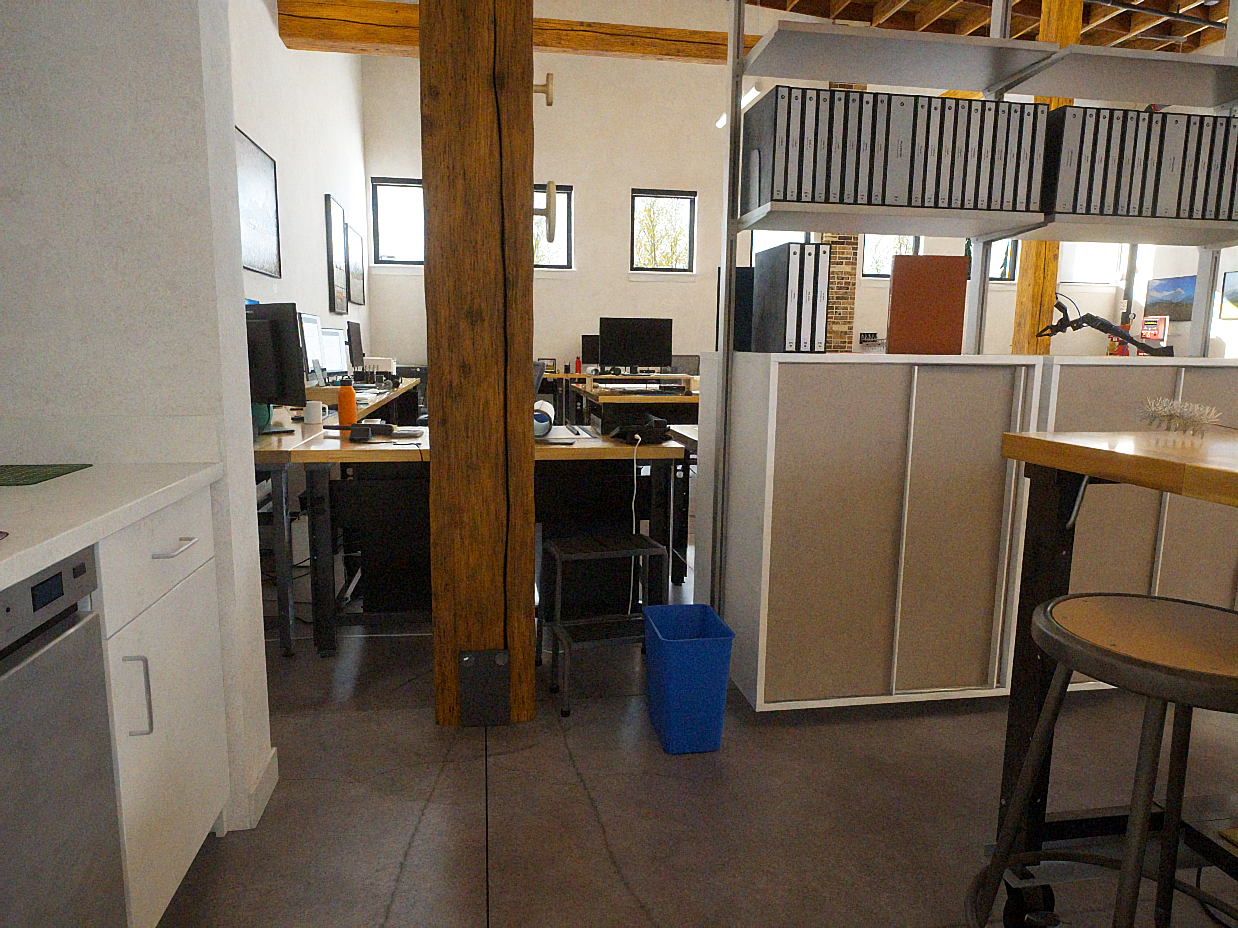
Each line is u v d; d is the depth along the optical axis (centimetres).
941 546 230.3
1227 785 204.9
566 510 291.2
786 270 211.5
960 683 238.4
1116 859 135.0
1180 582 245.6
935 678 236.7
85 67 153.4
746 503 231.6
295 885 163.0
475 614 227.7
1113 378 228.7
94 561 117.3
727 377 242.9
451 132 206.5
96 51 153.3
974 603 234.9
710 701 215.2
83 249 158.1
